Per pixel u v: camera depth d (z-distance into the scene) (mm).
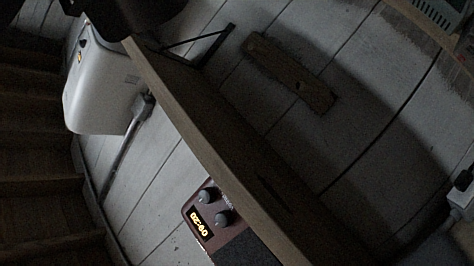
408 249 301
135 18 106
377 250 355
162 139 697
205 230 324
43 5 1291
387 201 361
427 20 279
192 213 342
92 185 1020
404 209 337
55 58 1592
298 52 481
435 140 313
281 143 492
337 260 256
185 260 628
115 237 882
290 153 480
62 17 1591
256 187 286
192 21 665
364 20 405
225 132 372
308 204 363
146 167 738
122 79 635
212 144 274
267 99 516
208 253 320
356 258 301
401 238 330
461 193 211
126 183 811
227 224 287
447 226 215
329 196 428
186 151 637
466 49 148
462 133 273
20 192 693
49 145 1097
